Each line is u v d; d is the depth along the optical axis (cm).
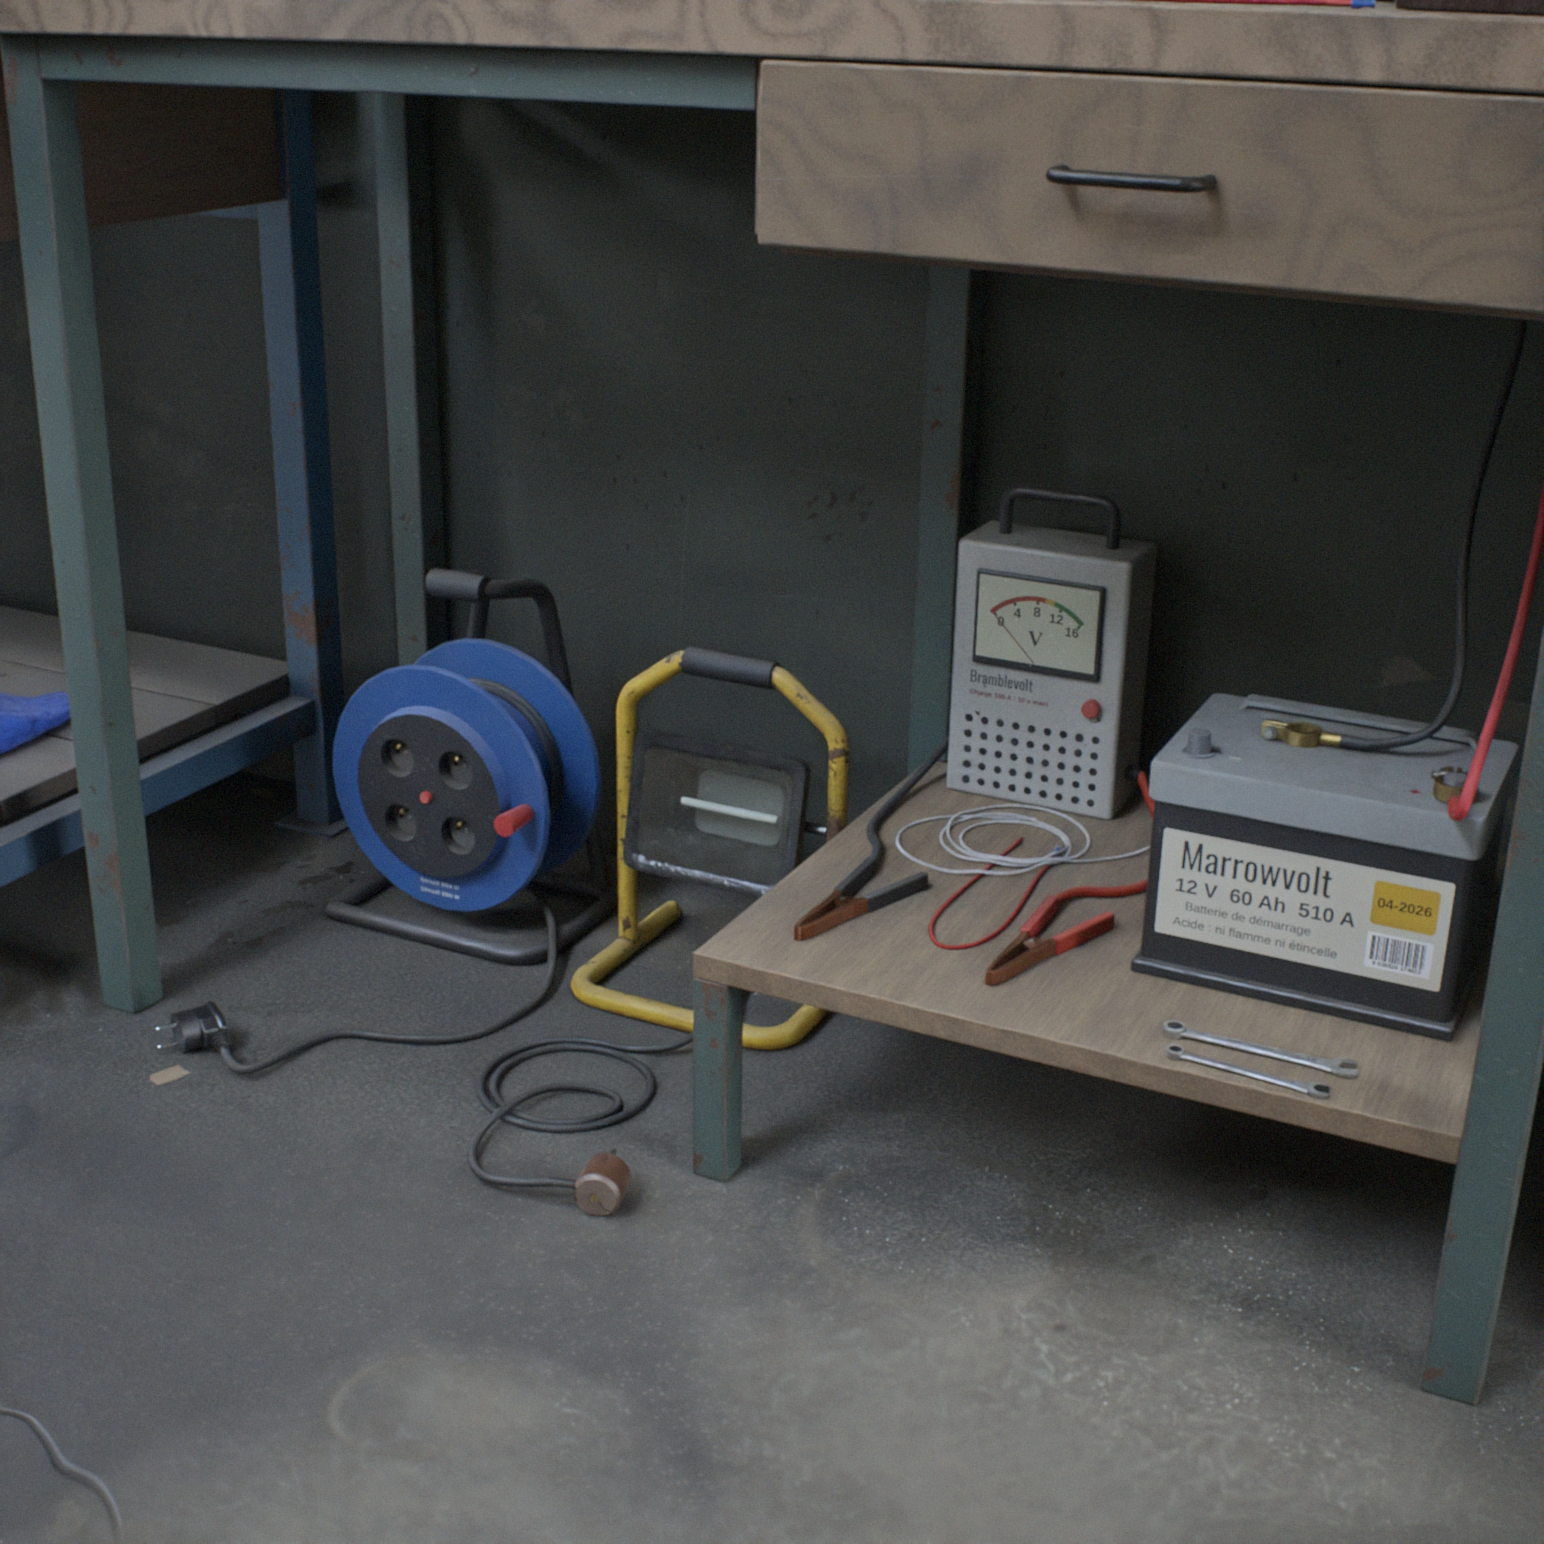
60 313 167.1
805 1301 151.8
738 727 213.9
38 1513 129.1
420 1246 157.3
